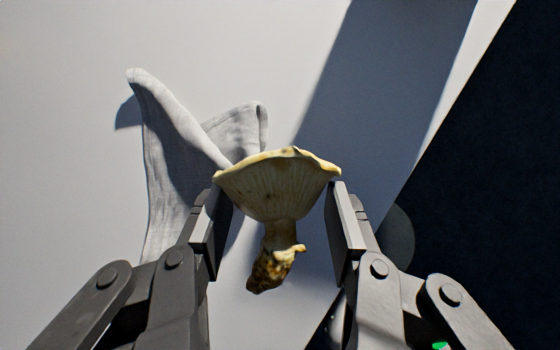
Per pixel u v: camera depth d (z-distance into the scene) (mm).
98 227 266
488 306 910
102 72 250
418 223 918
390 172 221
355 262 72
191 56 236
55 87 259
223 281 252
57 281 280
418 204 912
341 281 82
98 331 55
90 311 56
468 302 58
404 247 643
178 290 60
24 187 275
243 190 80
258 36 226
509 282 893
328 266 236
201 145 216
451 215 900
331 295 238
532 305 890
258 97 231
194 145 220
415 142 216
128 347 66
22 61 261
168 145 242
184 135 224
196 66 237
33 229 278
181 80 240
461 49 205
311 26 219
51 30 254
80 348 51
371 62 215
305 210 92
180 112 230
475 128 864
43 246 278
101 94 252
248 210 88
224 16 229
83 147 260
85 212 267
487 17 201
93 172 261
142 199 256
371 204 226
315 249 236
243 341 255
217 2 229
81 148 261
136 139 251
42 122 264
